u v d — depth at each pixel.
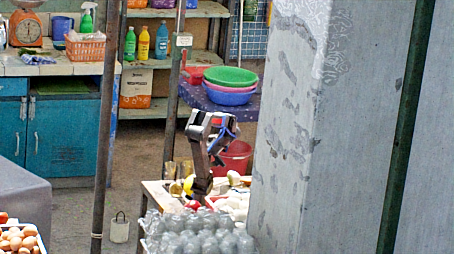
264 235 3.421
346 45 3.068
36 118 7.176
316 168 3.166
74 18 7.654
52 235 6.789
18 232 4.477
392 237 3.331
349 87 3.115
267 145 3.381
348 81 3.108
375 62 3.117
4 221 4.988
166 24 8.556
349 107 3.137
